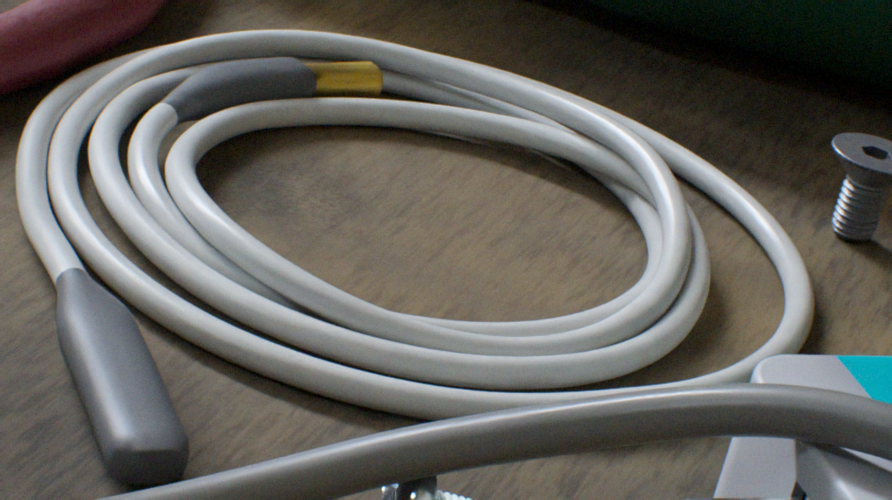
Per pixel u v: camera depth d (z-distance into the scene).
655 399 0.291
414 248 0.378
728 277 0.394
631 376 0.356
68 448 0.306
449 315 0.361
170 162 0.369
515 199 0.403
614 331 0.356
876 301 0.398
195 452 0.312
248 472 0.290
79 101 0.387
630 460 0.334
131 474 0.296
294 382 0.330
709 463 0.338
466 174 0.407
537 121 0.423
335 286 0.361
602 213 0.405
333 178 0.395
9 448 0.303
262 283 0.348
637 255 0.394
